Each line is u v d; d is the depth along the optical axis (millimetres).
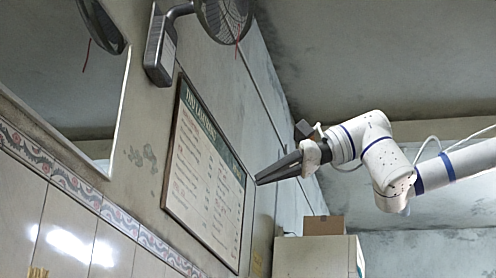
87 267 1661
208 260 2655
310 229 3877
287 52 3878
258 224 3543
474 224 6895
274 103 4035
